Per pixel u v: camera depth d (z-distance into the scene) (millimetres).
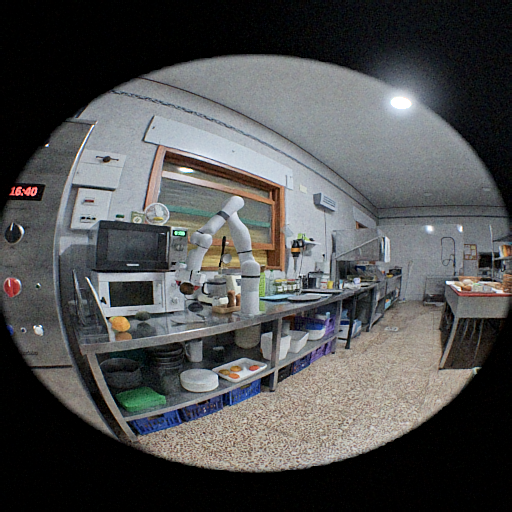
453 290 1614
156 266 1060
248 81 1355
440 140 1785
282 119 2130
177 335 807
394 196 4756
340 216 3796
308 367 1832
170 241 1117
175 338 799
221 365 1403
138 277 1002
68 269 1036
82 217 1032
